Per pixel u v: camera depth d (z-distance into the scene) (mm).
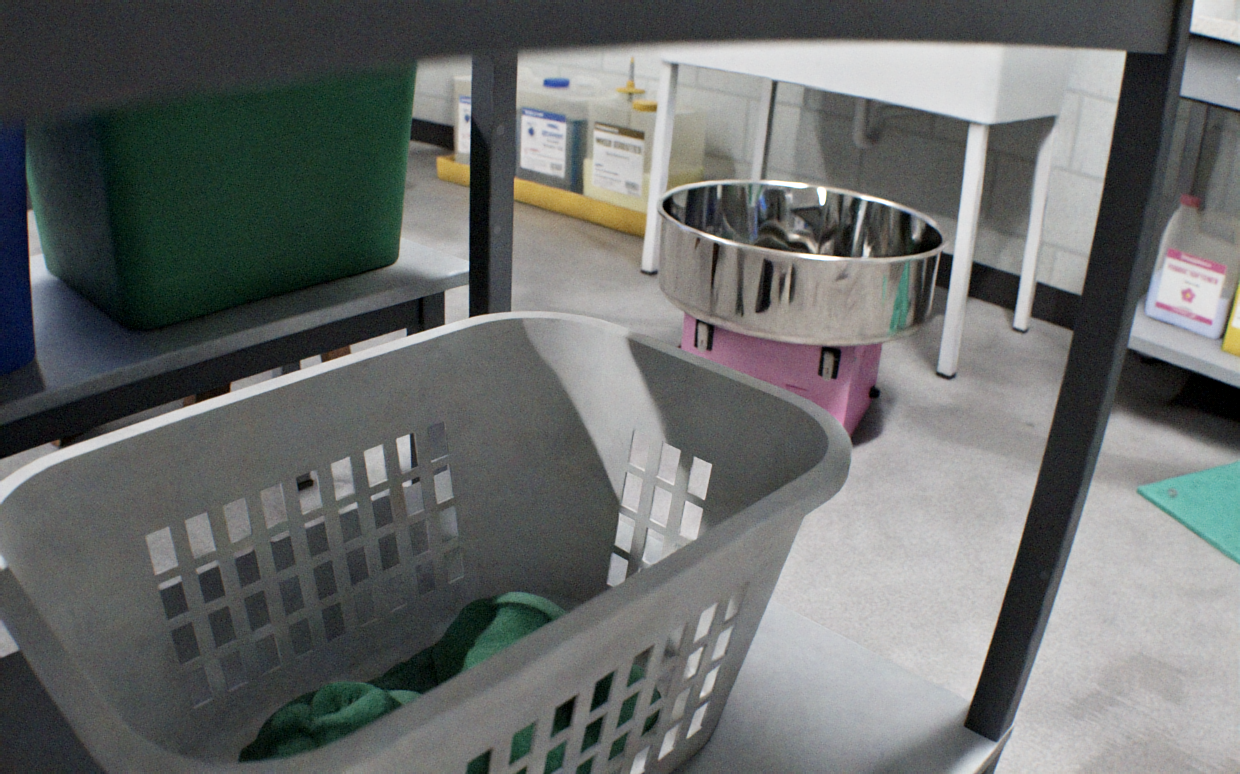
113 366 924
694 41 249
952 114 1973
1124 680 1289
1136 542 1615
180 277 1003
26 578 618
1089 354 695
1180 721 1210
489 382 944
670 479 1734
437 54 194
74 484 670
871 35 309
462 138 3474
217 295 1047
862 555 1553
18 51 134
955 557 1557
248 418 769
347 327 1160
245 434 769
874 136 2465
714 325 1700
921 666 1315
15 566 604
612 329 926
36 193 1100
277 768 432
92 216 973
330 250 1136
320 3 171
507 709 551
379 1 180
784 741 847
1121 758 1152
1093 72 2290
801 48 2155
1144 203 634
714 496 874
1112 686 1278
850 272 1587
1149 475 1837
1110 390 704
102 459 684
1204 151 2160
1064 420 724
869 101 2381
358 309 1116
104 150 898
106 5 142
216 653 785
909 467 1817
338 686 709
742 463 849
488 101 1042
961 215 2048
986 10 366
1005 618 807
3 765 737
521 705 560
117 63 147
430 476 917
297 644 922
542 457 977
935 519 1658
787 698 897
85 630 682
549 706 586
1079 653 1343
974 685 1281
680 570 594
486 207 1093
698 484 1724
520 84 3310
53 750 762
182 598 968
